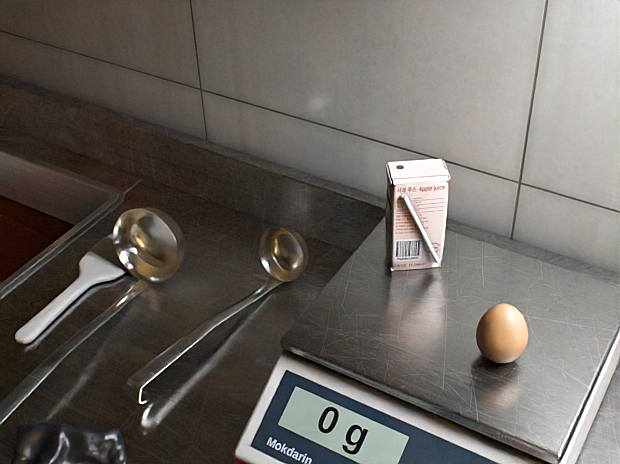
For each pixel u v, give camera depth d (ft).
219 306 3.125
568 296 2.597
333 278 2.691
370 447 2.341
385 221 2.710
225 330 3.028
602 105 2.535
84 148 3.895
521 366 2.381
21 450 2.443
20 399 2.689
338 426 2.390
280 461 2.403
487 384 2.334
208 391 2.810
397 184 2.504
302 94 3.128
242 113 3.344
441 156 2.950
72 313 3.117
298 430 2.419
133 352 2.957
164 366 2.782
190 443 2.648
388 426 2.350
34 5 3.645
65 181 3.808
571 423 2.223
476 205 2.986
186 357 2.932
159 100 3.558
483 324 2.327
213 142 3.524
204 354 2.940
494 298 2.599
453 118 2.838
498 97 2.705
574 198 2.761
